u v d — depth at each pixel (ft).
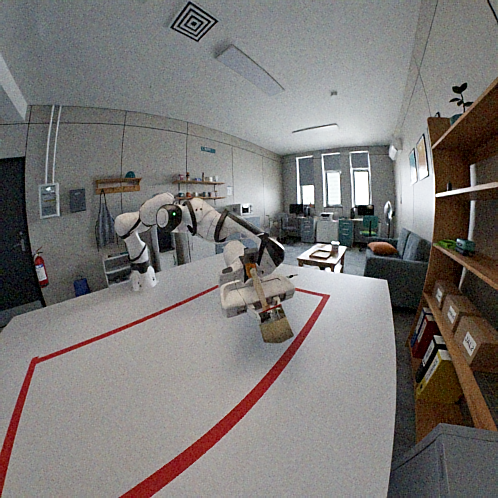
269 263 1.842
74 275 4.995
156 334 1.484
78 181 4.830
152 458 0.383
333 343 1.320
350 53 3.506
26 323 0.835
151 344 1.324
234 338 1.530
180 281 2.924
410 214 6.993
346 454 0.408
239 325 1.737
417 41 1.657
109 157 5.939
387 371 0.839
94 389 0.645
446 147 1.712
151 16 1.834
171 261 8.327
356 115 8.114
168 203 2.140
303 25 2.767
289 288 1.393
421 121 3.589
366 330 1.373
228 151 12.603
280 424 0.678
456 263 2.016
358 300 1.949
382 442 0.389
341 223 14.425
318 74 5.203
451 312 1.464
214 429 0.643
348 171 14.740
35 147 2.643
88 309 1.640
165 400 0.786
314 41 3.378
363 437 0.464
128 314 1.751
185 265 3.849
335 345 1.290
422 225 5.030
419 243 3.820
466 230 1.778
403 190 8.457
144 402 0.720
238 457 0.483
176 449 0.475
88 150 4.920
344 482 0.275
